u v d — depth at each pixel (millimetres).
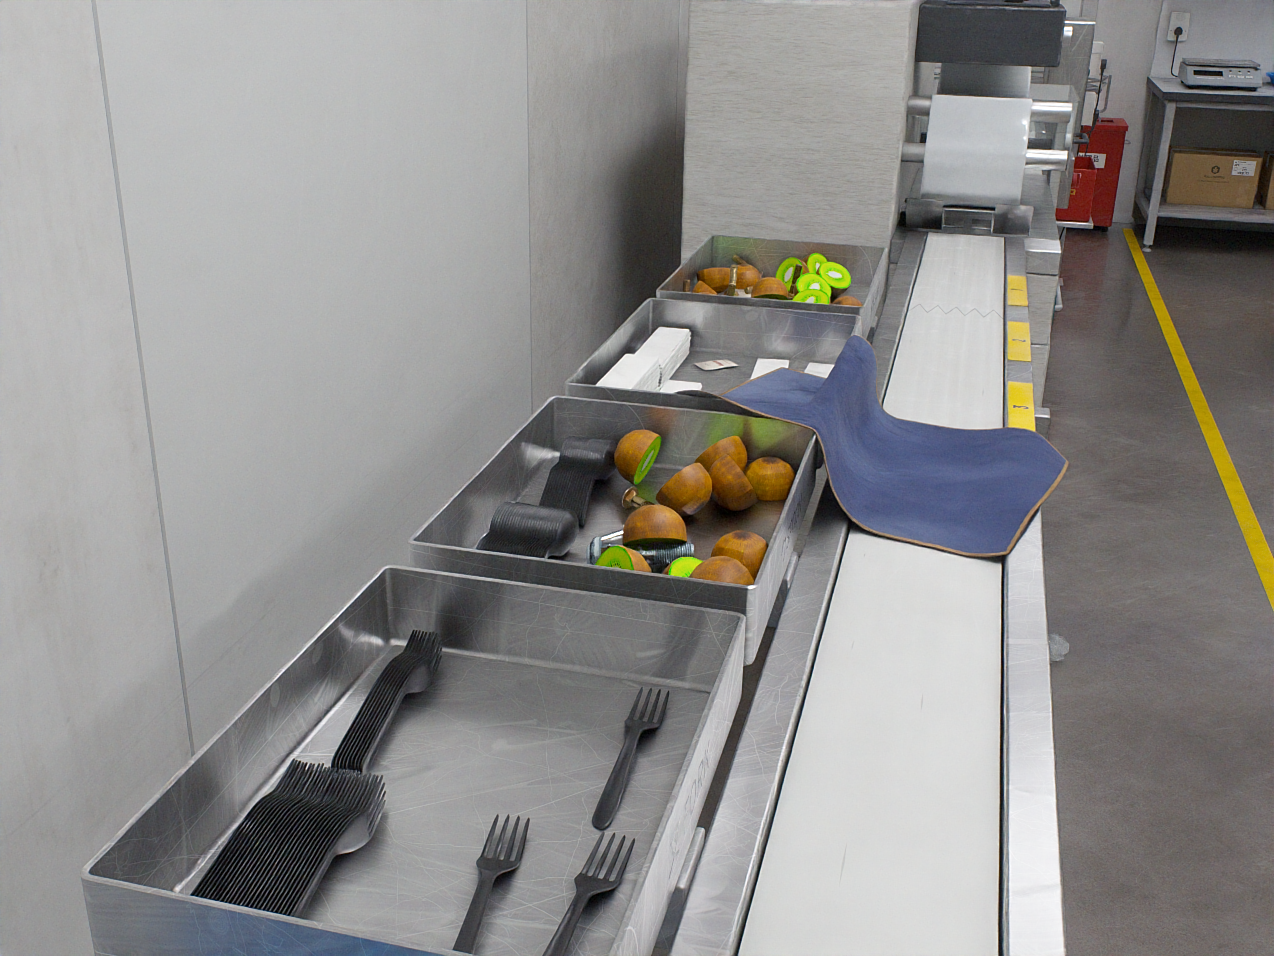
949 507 1349
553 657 1006
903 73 2451
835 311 1752
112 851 704
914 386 1723
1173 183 6500
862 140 2513
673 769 886
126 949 690
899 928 782
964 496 1376
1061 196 4219
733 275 1989
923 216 2615
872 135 2505
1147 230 6342
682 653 975
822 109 2511
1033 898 790
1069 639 2837
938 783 917
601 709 953
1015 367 1766
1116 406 4257
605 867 792
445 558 1051
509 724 933
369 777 830
